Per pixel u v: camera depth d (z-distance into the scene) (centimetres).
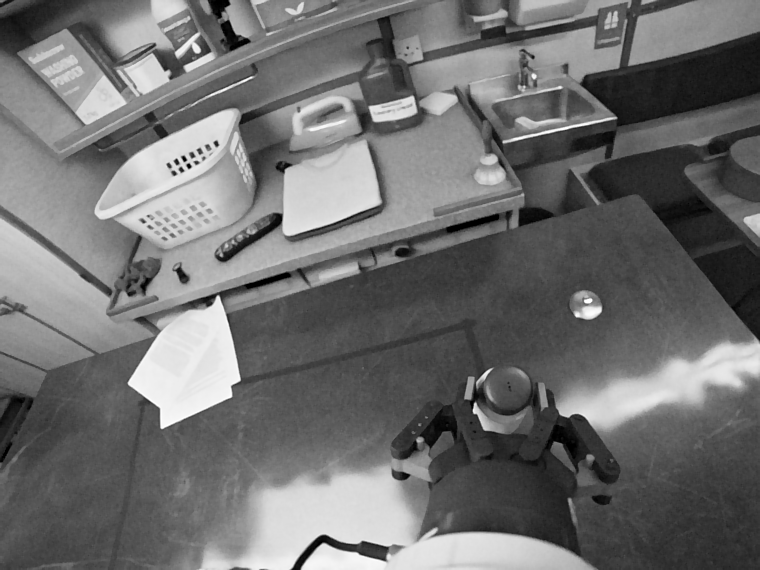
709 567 39.8
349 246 90.1
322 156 111.4
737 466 44.8
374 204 89.5
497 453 19.7
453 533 12.5
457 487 15.1
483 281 78.0
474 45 110.8
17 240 82.4
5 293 97.3
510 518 12.4
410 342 74.2
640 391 55.7
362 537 54.5
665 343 58.9
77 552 63.3
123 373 90.6
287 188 104.0
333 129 115.5
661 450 49.4
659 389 54.8
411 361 71.7
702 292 61.8
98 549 62.6
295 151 122.0
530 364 64.8
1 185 76.8
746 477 43.8
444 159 98.6
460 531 12.4
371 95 103.5
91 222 102.5
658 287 65.4
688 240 142.1
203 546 58.8
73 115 97.0
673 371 55.6
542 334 67.4
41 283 96.3
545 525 12.2
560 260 75.8
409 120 110.4
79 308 108.1
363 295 84.3
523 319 70.4
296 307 87.5
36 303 103.0
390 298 81.9
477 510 13.1
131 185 109.1
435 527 13.6
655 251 70.2
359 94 121.8
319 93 119.3
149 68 83.8
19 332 114.1
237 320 90.3
